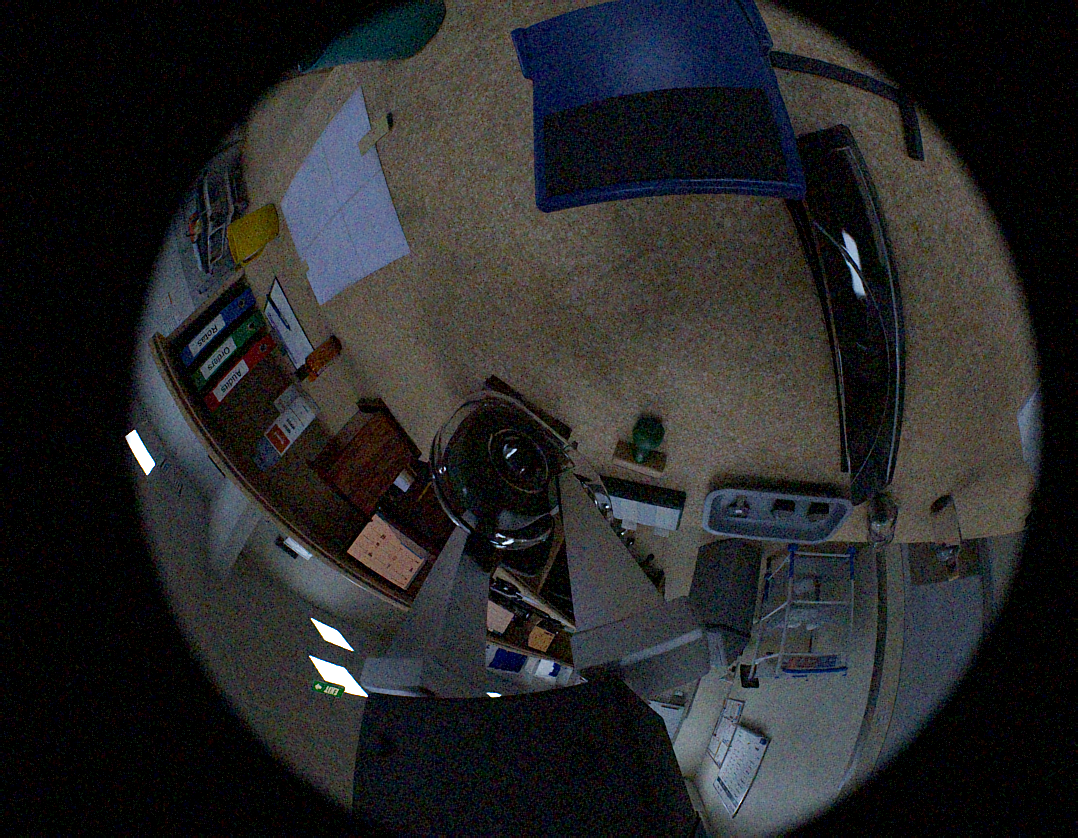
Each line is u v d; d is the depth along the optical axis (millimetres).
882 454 144
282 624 1612
